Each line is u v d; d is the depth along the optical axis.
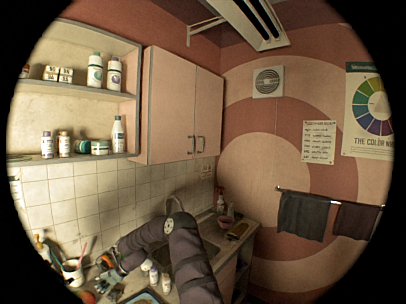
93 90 0.616
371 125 0.889
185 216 0.471
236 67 1.466
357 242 0.928
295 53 1.154
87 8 0.679
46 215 0.639
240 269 1.340
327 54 1.021
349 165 0.982
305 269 1.148
